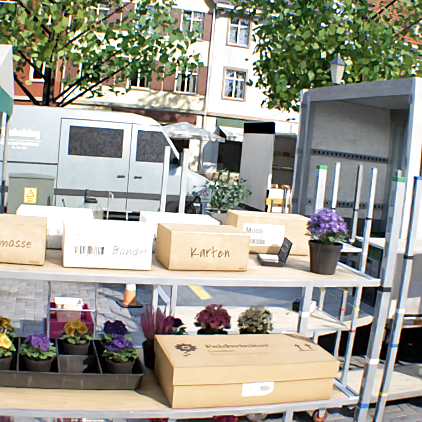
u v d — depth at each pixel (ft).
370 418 13.401
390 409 13.955
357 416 5.756
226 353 5.659
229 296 19.095
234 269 5.492
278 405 5.470
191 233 5.304
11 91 22.444
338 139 22.412
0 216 5.134
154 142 40.443
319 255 5.650
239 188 40.184
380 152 23.015
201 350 5.688
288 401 5.560
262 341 6.112
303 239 6.631
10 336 5.943
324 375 5.604
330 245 5.746
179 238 5.275
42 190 24.198
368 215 12.359
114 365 5.564
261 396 5.467
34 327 18.184
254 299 18.554
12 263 4.918
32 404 4.959
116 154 39.594
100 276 4.807
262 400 5.477
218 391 5.334
